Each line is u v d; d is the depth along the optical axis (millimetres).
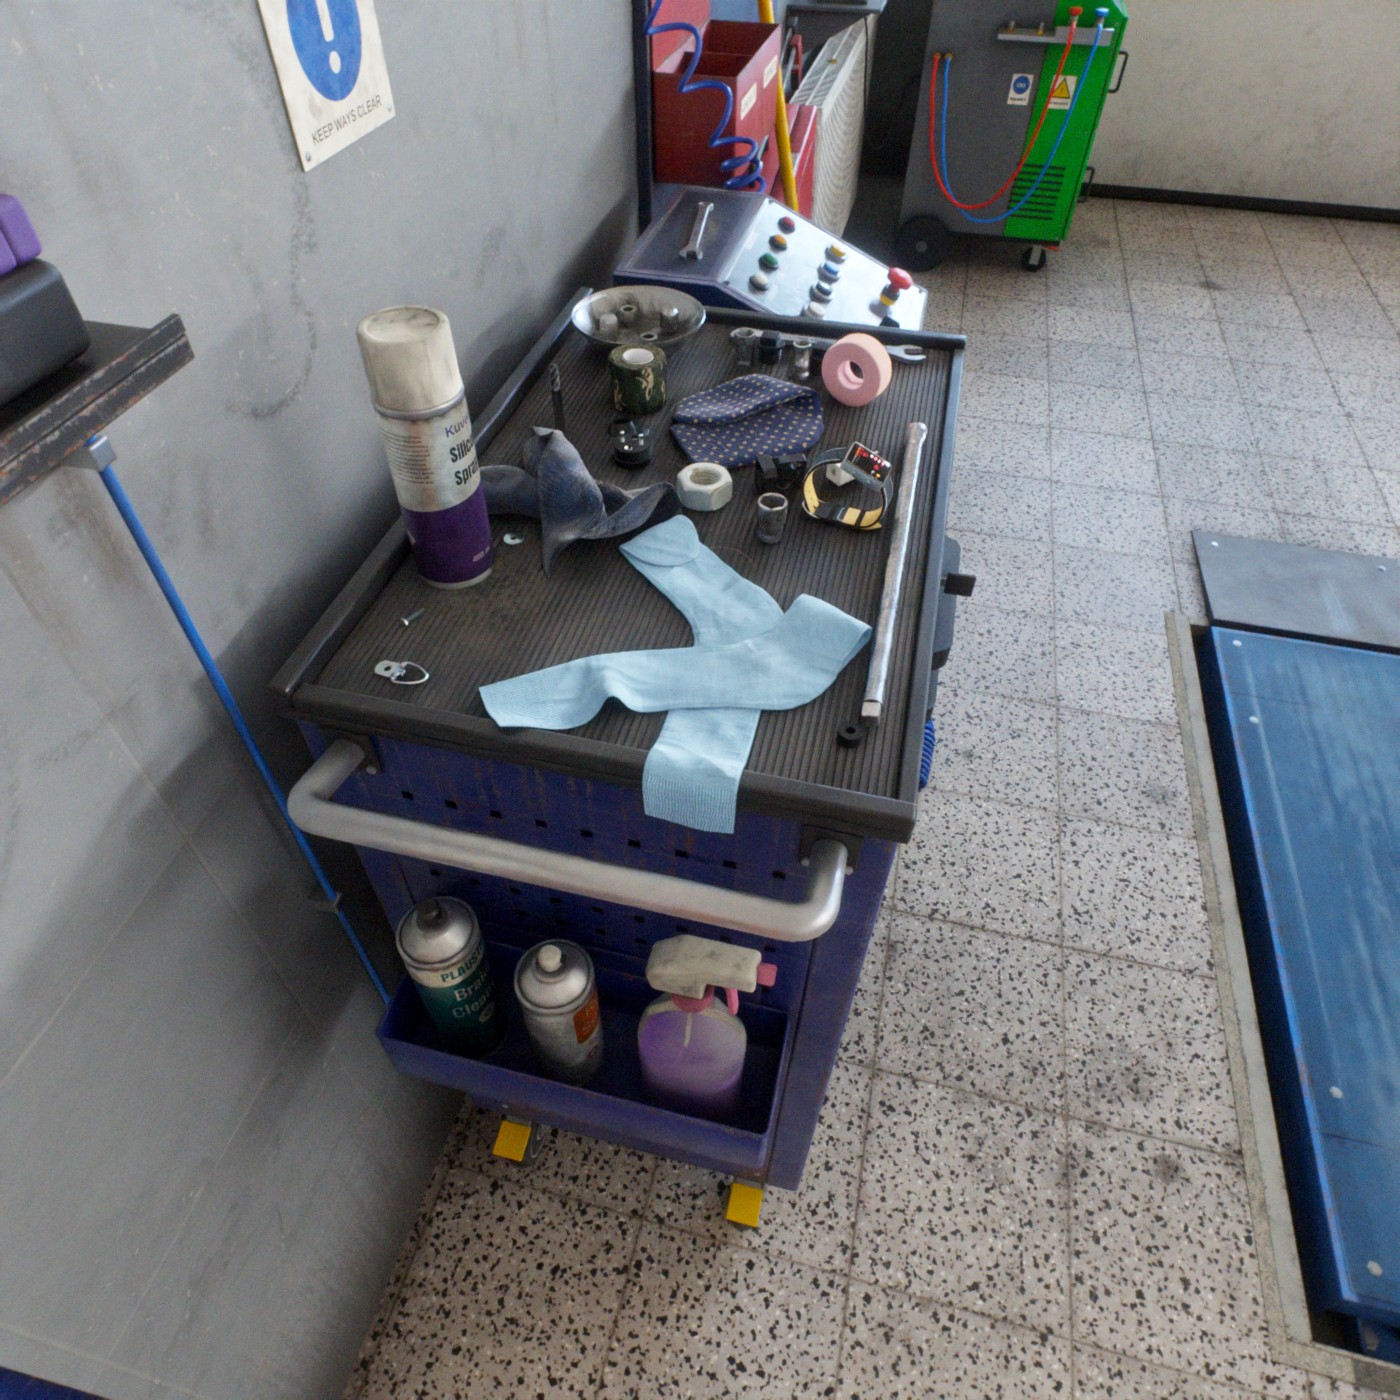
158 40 559
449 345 653
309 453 777
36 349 355
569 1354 1234
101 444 535
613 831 710
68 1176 657
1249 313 3387
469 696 697
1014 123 3230
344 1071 1045
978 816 1839
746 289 1200
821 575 795
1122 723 2010
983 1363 1229
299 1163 982
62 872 603
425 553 754
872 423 965
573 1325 1256
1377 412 2910
